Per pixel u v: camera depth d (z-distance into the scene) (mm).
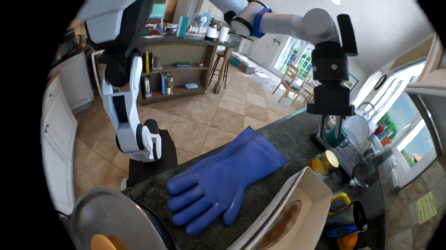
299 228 203
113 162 651
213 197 184
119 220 54
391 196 231
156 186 164
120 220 55
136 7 104
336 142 448
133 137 382
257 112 2162
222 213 179
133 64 271
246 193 232
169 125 1246
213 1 213
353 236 183
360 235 217
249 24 276
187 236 133
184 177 184
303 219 223
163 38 803
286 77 4637
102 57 138
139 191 140
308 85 2718
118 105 305
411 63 352
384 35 635
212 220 158
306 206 253
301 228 199
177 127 1281
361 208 176
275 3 2157
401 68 582
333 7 1010
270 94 3001
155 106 1320
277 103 2789
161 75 1187
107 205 53
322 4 1124
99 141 634
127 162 747
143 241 56
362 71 2561
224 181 212
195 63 1530
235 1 222
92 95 700
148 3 139
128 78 291
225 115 1765
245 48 5135
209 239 144
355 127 574
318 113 237
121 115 336
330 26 133
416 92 97
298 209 241
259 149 301
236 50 4853
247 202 219
